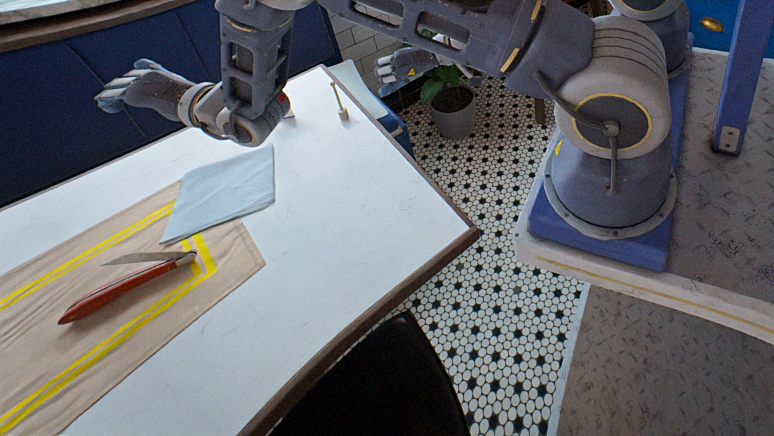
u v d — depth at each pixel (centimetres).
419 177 96.3
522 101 220.3
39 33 121.9
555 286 148.4
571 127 47.7
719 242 54.9
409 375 91.6
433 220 87.8
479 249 160.2
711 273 51.9
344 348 72.3
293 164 100.6
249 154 102.3
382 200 92.0
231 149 104.9
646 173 49.2
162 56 139.3
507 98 222.5
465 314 142.3
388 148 103.3
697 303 51.1
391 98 212.5
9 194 134.0
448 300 146.1
